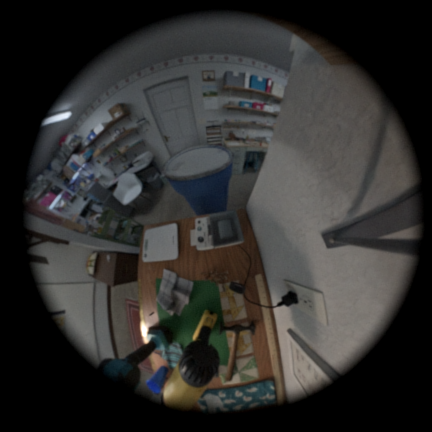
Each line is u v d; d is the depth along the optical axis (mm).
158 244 299
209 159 541
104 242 422
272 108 848
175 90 551
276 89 523
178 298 200
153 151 1346
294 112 60
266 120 1185
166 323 142
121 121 531
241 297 217
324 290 53
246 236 338
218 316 179
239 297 217
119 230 777
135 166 1195
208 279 254
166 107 744
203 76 435
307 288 81
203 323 134
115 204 973
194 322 161
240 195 1607
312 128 51
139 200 1645
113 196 915
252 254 299
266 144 1433
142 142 1002
